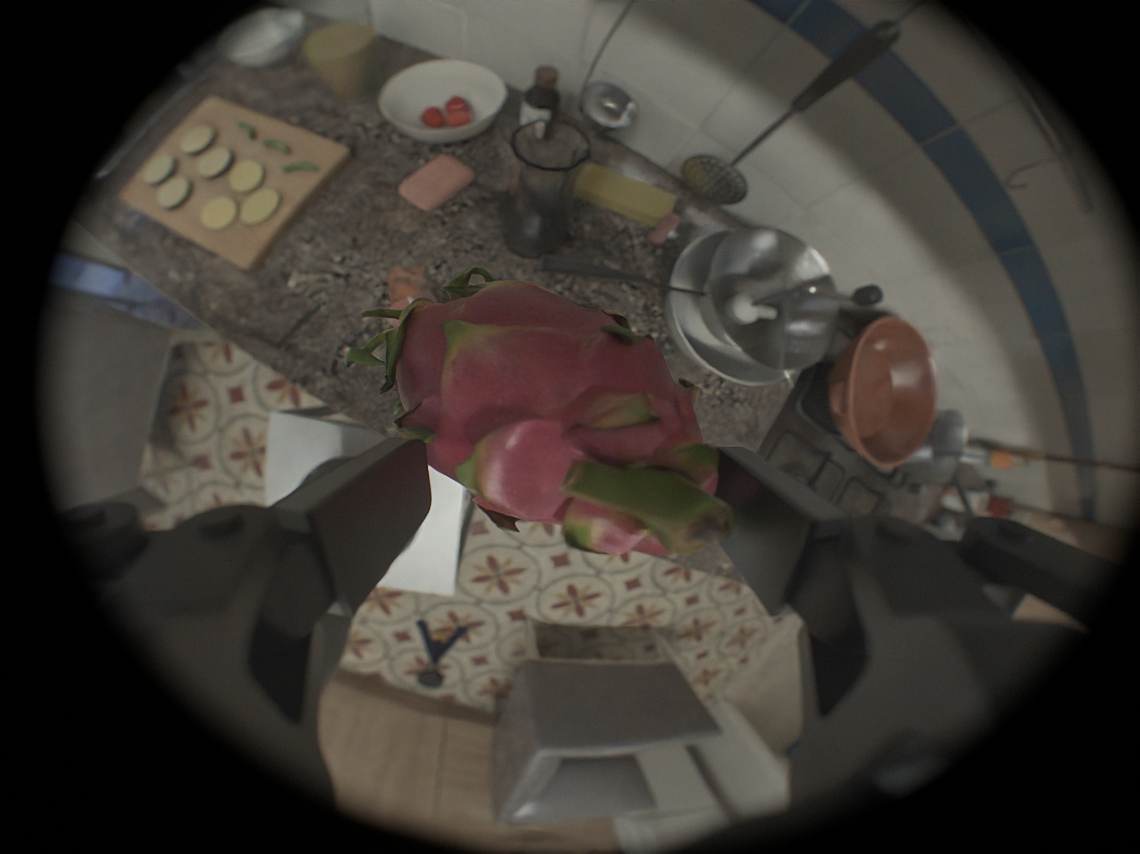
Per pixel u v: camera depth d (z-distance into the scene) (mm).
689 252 400
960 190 249
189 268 303
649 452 60
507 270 422
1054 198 180
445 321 76
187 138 256
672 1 211
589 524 58
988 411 543
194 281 307
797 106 237
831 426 559
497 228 416
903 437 500
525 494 63
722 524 52
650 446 60
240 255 309
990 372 453
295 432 488
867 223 376
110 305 590
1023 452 536
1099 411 319
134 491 813
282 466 480
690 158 388
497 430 59
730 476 64
